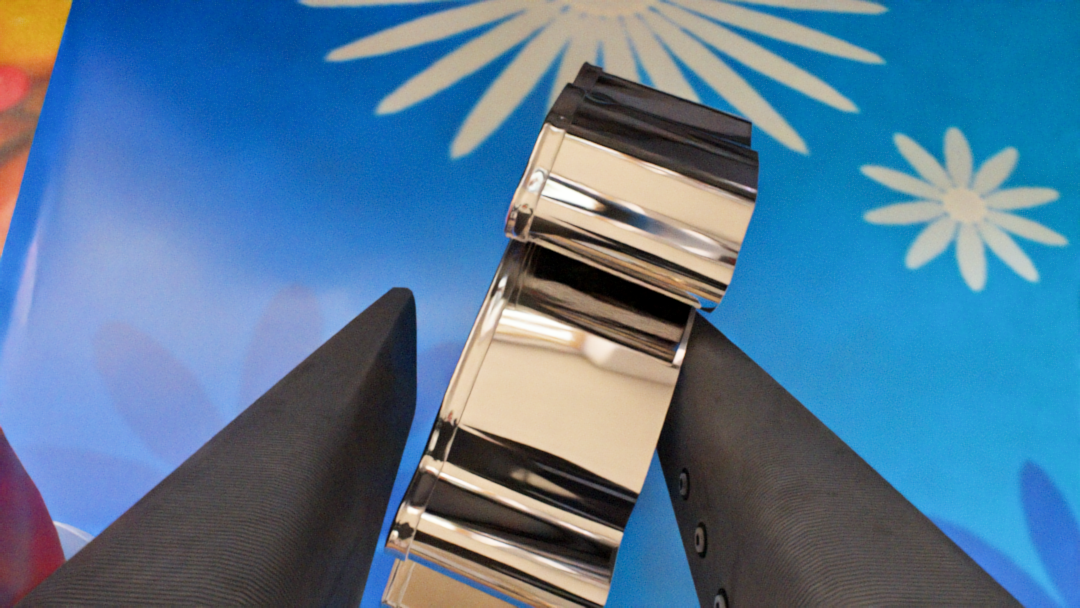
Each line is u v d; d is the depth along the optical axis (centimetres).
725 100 14.8
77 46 13.9
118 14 14.3
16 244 12.3
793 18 15.8
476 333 8.7
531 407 8.5
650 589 11.2
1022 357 13.2
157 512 5.1
